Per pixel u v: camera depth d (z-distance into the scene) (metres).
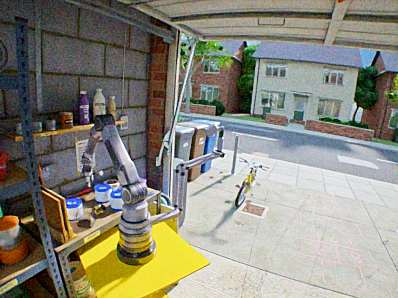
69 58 1.158
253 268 2.052
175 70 1.773
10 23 0.837
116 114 1.607
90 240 1.017
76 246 0.941
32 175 0.706
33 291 0.999
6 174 0.713
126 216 0.965
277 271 2.015
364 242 2.465
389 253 2.241
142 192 0.969
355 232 2.688
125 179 0.947
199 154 4.047
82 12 1.144
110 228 1.250
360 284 1.808
